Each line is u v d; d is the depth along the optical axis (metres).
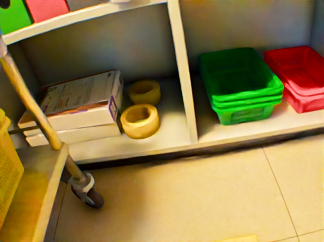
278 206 0.525
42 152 0.442
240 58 0.741
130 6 0.391
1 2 0.402
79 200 0.644
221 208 0.555
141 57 0.825
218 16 0.731
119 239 0.538
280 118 0.618
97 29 0.745
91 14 0.395
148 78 0.884
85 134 0.670
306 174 0.571
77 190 0.514
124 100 0.793
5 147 0.355
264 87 0.640
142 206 0.599
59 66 0.828
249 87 0.681
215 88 0.705
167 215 0.568
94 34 0.757
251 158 0.649
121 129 0.690
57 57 0.803
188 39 0.785
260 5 0.703
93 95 0.659
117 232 0.553
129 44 0.789
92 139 0.685
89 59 0.818
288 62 0.827
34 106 0.374
